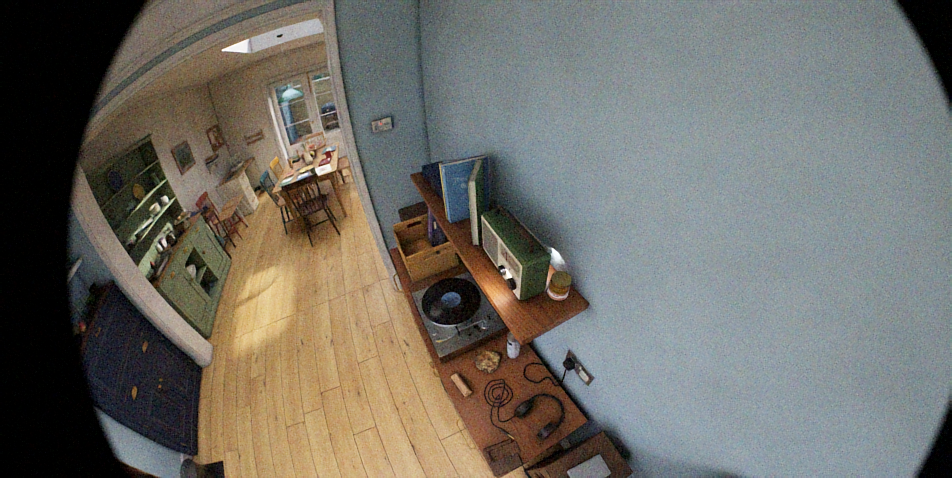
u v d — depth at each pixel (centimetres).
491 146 91.4
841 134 14.6
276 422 120.8
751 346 33.9
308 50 298.7
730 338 37.6
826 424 20.0
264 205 341.7
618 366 70.6
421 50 122.7
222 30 46.5
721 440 42.0
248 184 313.3
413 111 147.9
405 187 178.6
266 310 192.1
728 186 31.5
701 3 21.4
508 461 79.4
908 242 9.3
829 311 21.0
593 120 49.4
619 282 60.2
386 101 133.9
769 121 22.6
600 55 40.6
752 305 32.8
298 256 253.7
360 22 94.2
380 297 223.0
